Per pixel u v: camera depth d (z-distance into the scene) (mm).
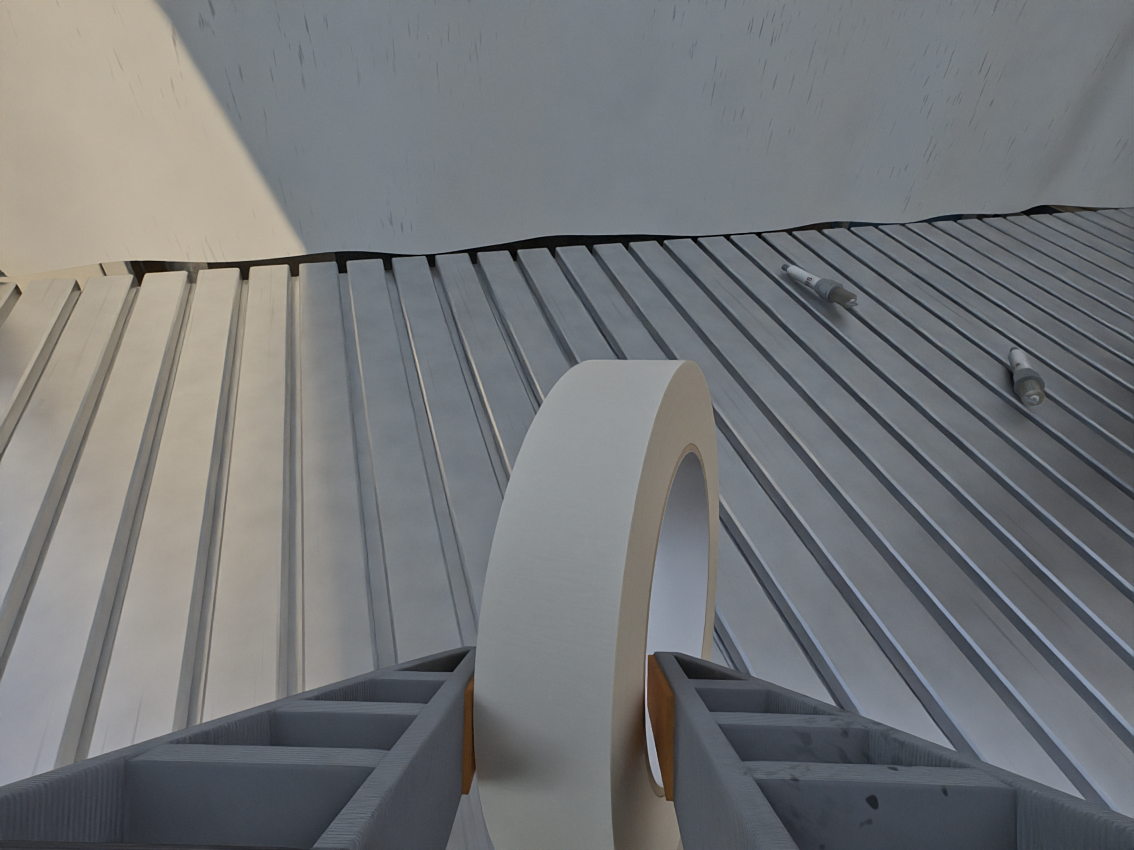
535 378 456
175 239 528
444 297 555
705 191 640
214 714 262
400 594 312
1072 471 427
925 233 729
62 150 471
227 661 280
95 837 56
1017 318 596
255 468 368
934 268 658
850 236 704
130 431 382
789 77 590
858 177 703
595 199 627
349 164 531
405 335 505
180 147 482
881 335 550
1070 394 498
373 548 346
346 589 312
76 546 318
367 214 560
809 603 328
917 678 304
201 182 502
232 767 58
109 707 261
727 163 626
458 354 492
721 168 628
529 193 602
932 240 717
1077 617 336
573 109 567
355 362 473
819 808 57
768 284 600
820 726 71
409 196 550
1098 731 289
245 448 379
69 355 432
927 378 499
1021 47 659
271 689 272
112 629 299
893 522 377
